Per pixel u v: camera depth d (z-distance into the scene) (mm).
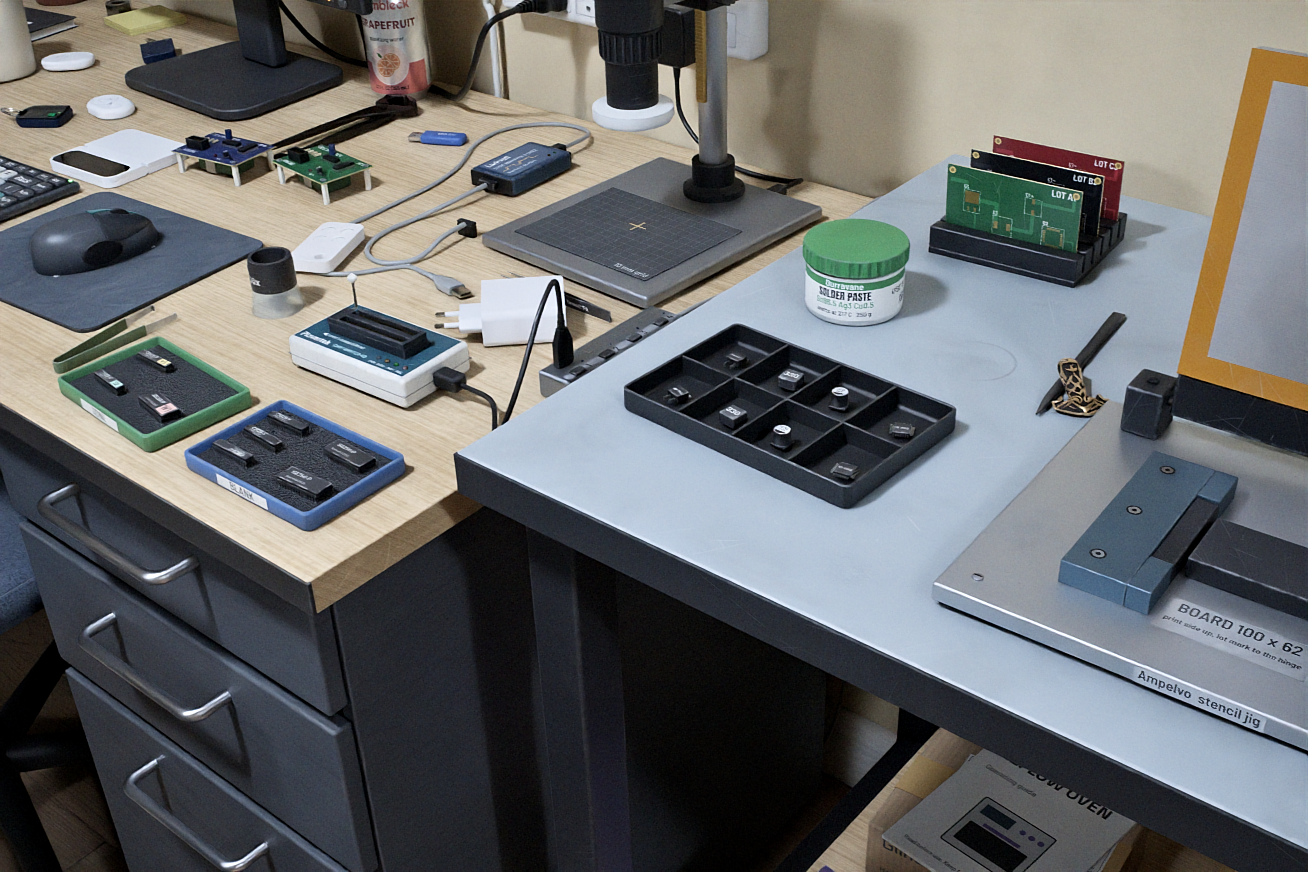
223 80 1609
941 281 1040
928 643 712
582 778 996
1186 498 758
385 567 915
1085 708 670
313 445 979
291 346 1072
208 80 1611
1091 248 1031
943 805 1306
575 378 1017
